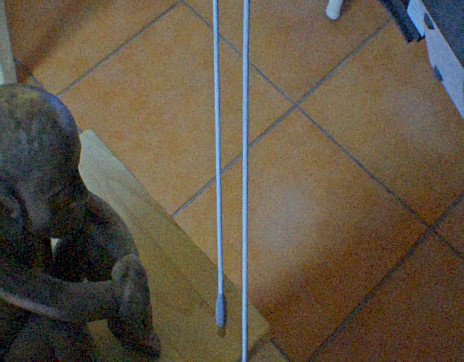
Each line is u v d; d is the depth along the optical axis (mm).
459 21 312
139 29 2047
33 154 857
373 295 1699
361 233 1768
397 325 1666
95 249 1008
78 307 934
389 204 1803
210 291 1139
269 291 1703
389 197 1811
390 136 1890
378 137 1889
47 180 870
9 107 864
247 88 635
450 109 1927
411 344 1646
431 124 1906
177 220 1785
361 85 1961
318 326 1665
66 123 870
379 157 1862
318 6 2083
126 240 975
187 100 1941
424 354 1636
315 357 1635
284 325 1667
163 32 2042
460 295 1698
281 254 1744
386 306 1686
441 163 1854
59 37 2036
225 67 1989
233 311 1124
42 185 872
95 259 1014
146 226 1189
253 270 1726
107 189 1219
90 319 946
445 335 1655
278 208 1798
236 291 1139
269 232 1770
